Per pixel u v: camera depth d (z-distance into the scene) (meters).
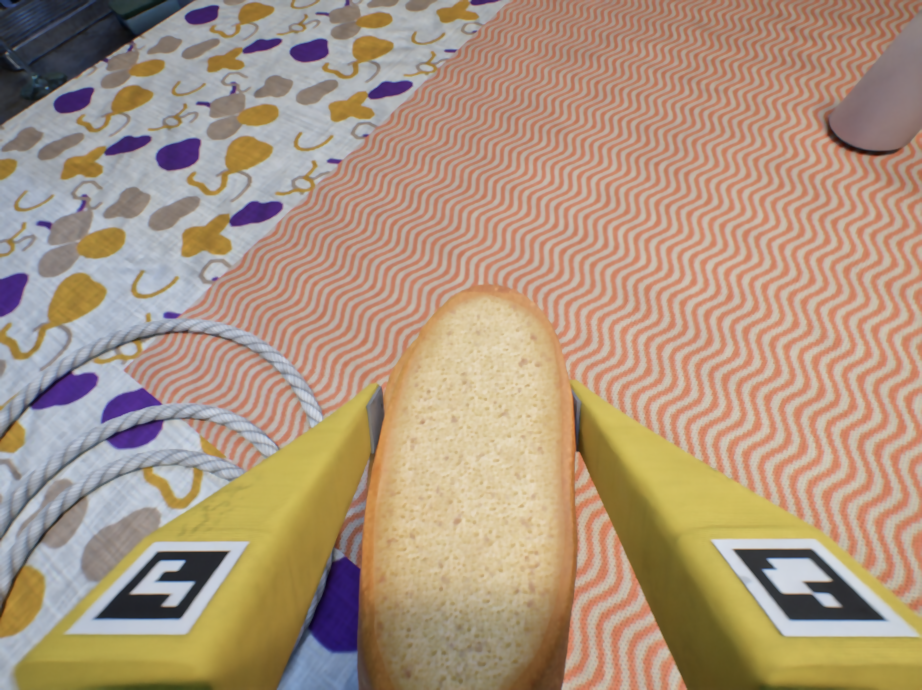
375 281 0.312
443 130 0.383
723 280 0.286
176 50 0.493
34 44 0.694
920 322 0.260
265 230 0.348
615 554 0.218
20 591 0.237
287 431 0.265
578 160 0.351
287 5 0.519
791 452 0.233
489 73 0.417
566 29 0.439
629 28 0.430
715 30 0.415
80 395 0.291
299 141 0.396
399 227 0.334
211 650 0.053
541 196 0.336
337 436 0.106
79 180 0.399
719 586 0.059
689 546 0.066
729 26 0.416
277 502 0.079
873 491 0.221
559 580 0.110
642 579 0.082
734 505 0.074
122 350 0.306
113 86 0.470
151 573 0.063
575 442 0.131
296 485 0.085
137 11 0.695
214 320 0.309
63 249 0.359
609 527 0.224
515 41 0.438
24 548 0.240
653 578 0.077
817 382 0.249
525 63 0.419
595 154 0.352
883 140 0.312
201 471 0.259
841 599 0.055
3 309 0.334
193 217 0.362
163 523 0.247
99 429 0.268
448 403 0.135
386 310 0.300
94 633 0.054
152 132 0.424
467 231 0.326
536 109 0.385
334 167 0.375
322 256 0.328
